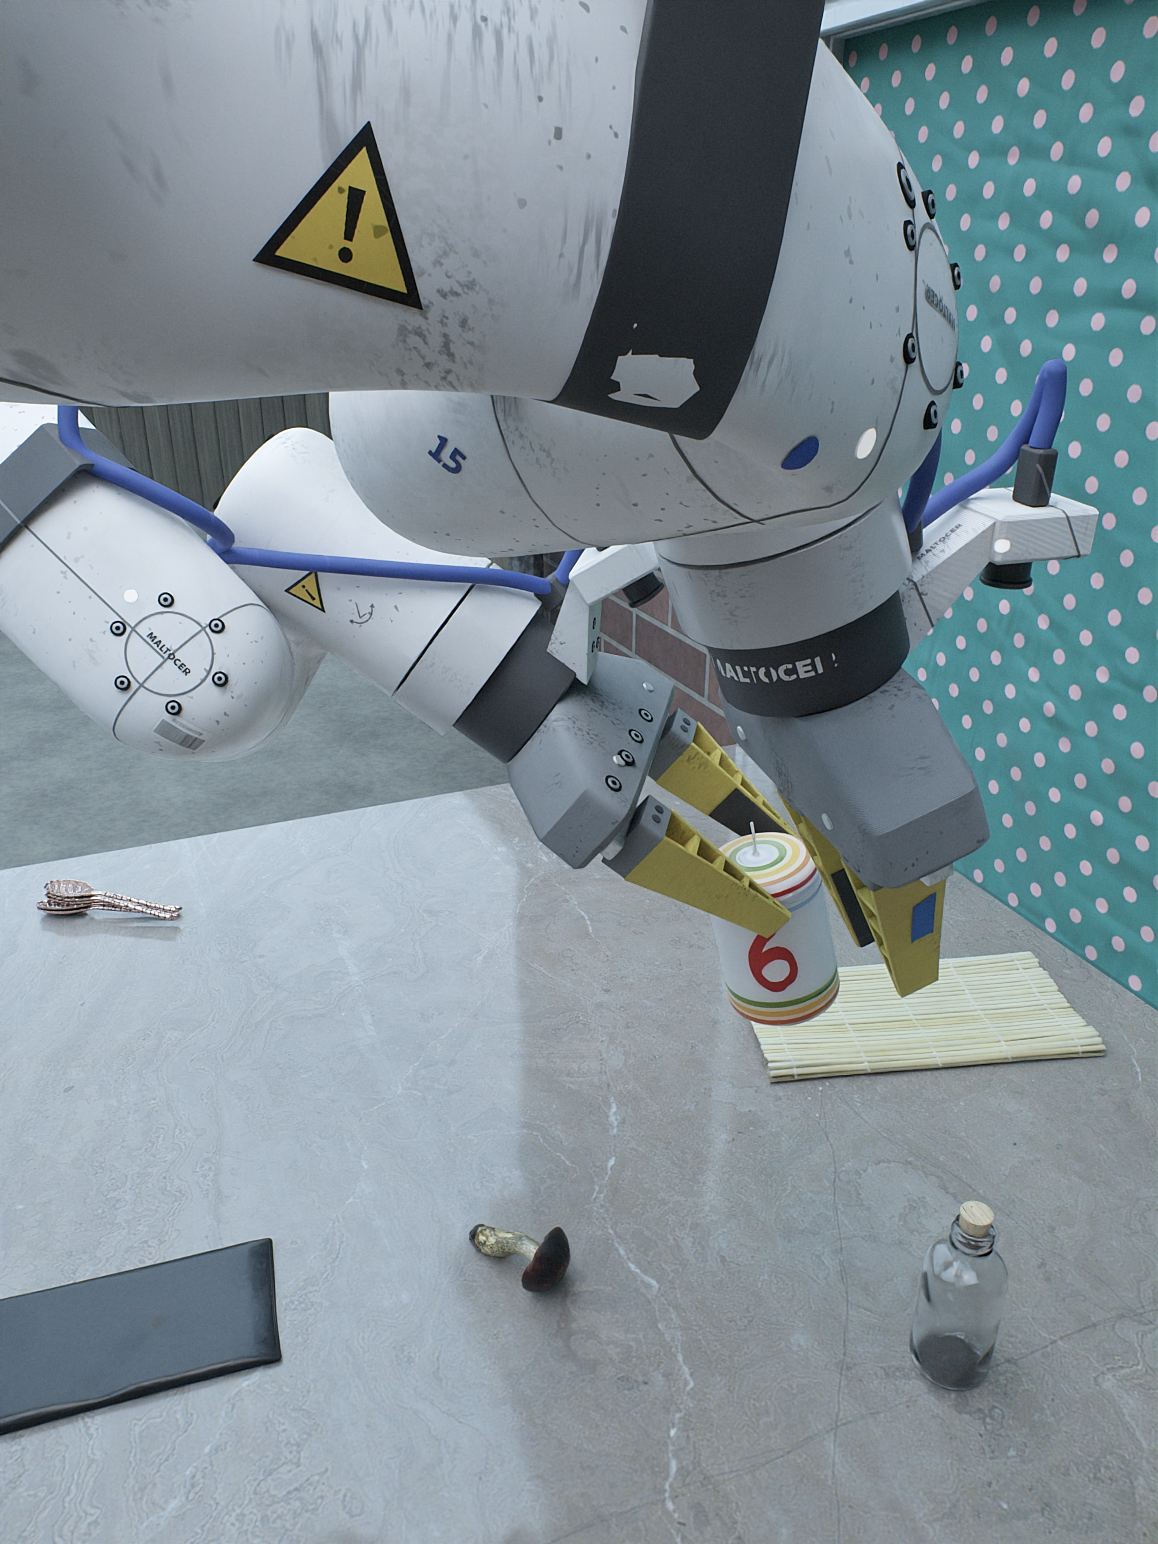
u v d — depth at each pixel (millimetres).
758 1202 674
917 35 914
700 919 960
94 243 134
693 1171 697
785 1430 544
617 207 147
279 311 142
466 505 257
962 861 1025
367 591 461
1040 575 884
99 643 397
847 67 999
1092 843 879
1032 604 897
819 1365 576
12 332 139
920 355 208
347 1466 527
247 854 1060
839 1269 630
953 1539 498
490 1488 518
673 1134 726
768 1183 688
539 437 233
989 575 381
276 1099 755
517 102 139
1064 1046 795
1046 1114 744
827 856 435
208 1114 741
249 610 415
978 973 875
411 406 248
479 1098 756
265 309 142
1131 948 859
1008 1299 612
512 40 139
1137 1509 510
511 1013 841
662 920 958
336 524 458
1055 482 856
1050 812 915
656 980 879
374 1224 658
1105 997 861
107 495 400
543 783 472
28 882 1012
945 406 228
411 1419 548
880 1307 608
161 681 401
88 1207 669
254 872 1030
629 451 225
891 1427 546
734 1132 728
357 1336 590
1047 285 833
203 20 129
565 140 142
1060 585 867
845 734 346
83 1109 745
